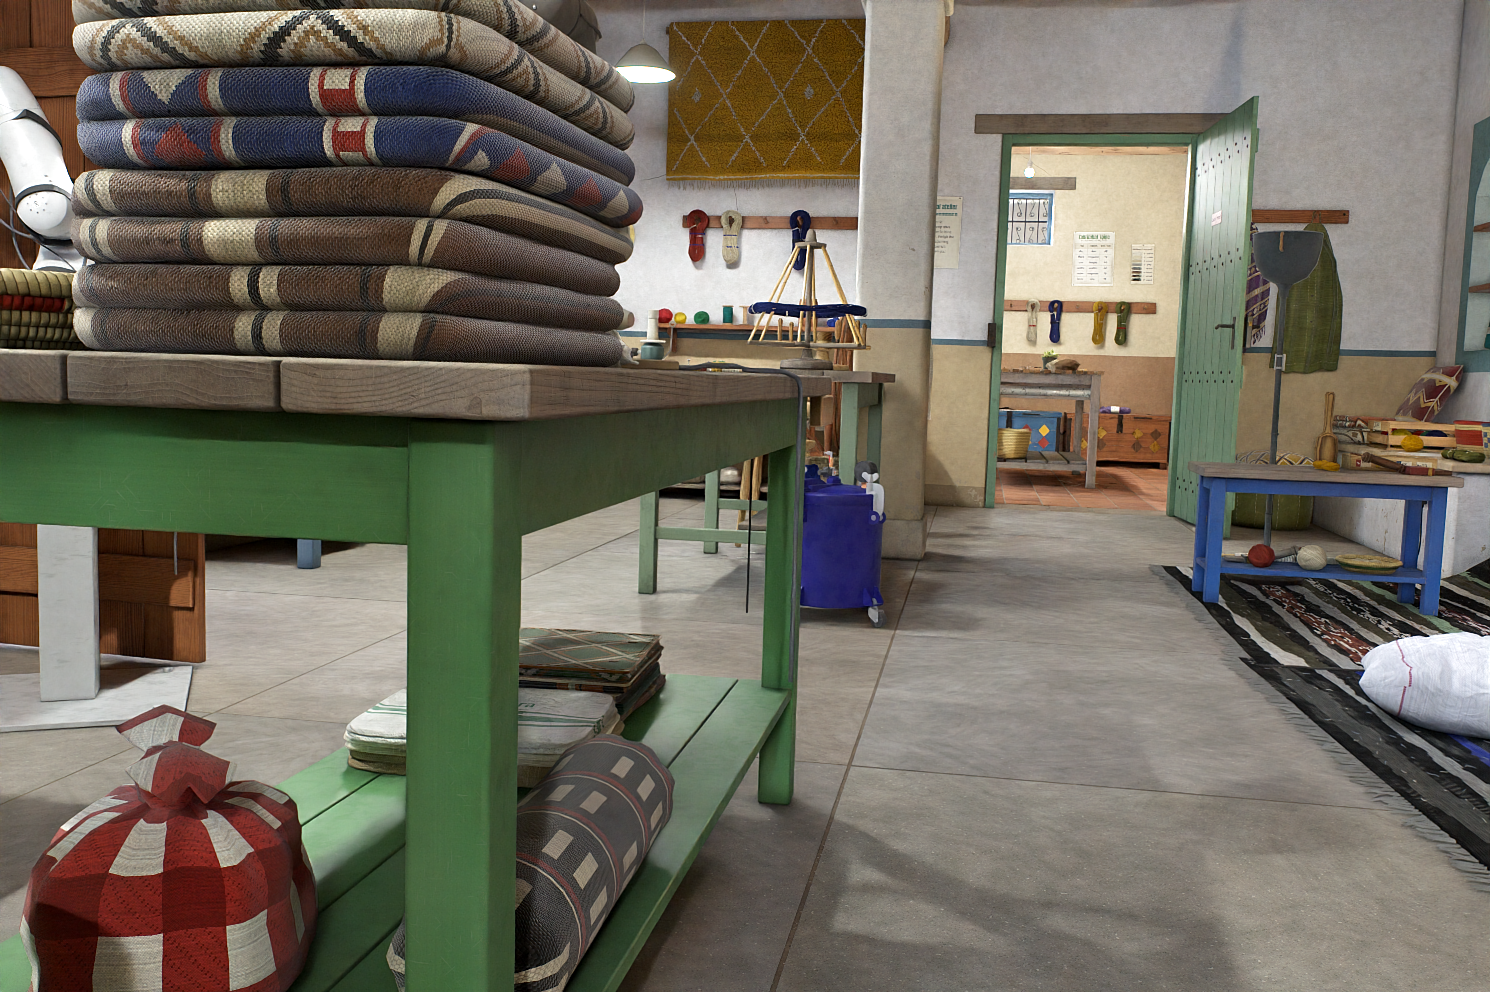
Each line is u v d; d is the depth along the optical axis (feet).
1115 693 10.017
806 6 24.239
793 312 14.590
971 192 24.002
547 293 2.988
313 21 2.488
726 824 6.830
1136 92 23.337
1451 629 13.124
